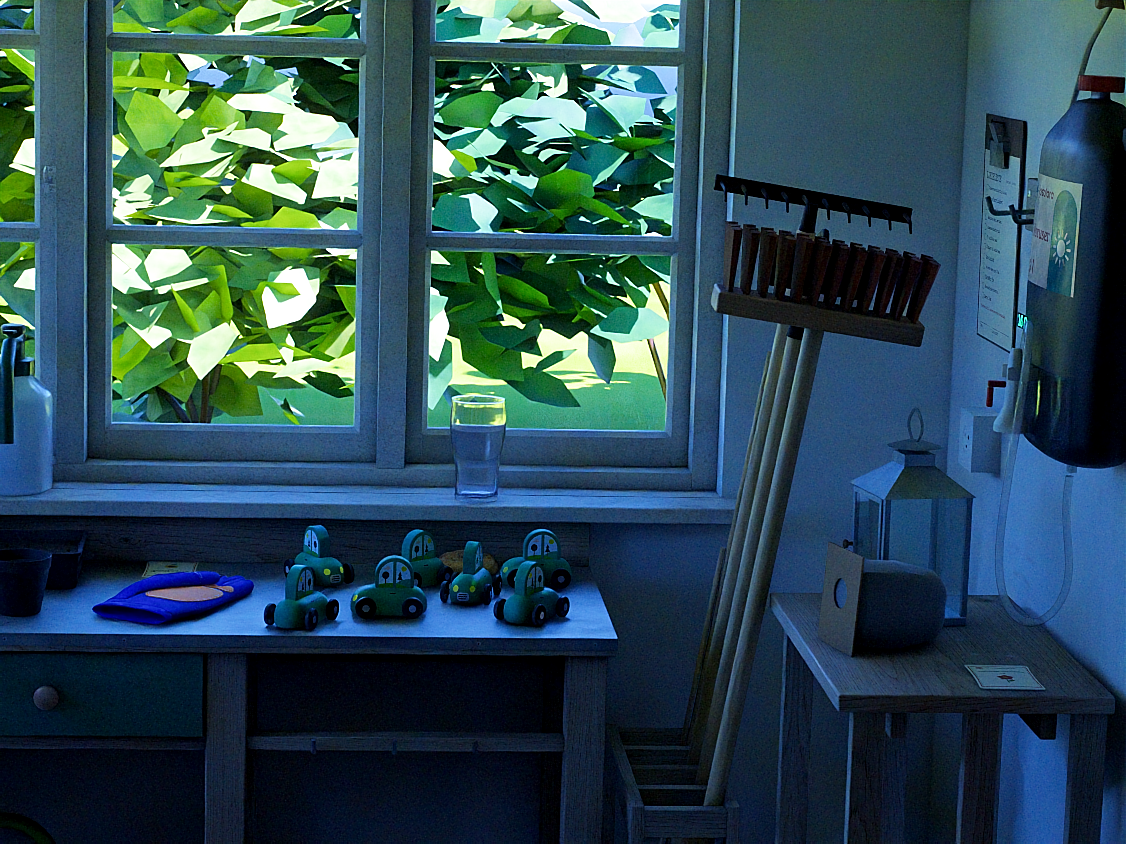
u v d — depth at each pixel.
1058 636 3.550
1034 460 3.690
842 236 4.161
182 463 4.220
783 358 3.732
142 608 3.730
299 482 4.219
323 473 4.220
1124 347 3.114
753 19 4.099
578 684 3.749
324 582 3.968
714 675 3.933
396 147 4.149
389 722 4.228
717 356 4.237
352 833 4.252
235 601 3.875
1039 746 3.638
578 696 3.752
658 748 4.042
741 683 3.725
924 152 4.150
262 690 4.205
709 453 4.260
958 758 4.118
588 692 3.752
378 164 4.203
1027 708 3.203
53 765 4.199
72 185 4.121
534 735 3.781
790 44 4.109
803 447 4.209
